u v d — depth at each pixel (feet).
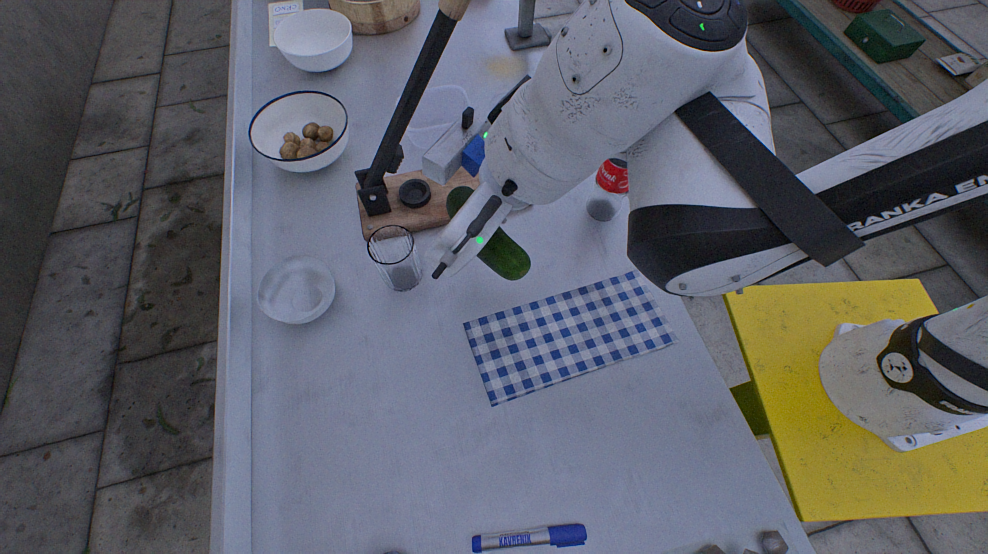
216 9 8.097
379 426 1.785
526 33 2.968
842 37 6.375
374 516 1.628
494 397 1.835
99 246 5.550
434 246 1.195
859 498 1.747
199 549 3.966
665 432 1.777
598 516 1.631
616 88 0.725
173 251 5.518
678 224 0.800
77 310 5.116
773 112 6.804
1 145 5.253
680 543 1.590
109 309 5.124
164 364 4.804
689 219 0.789
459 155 1.224
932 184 0.587
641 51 0.666
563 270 2.146
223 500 1.483
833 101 6.933
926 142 0.582
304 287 2.084
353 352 1.938
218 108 6.799
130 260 5.451
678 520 1.625
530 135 0.932
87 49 7.164
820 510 1.726
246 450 1.696
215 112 6.755
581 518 1.627
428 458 1.726
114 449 4.377
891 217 0.655
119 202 5.894
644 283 2.103
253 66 2.898
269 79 2.835
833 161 0.672
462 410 1.817
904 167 0.596
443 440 1.759
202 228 5.692
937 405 1.570
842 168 0.654
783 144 6.469
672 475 1.700
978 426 1.857
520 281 2.115
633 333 1.978
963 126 0.556
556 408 1.822
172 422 4.506
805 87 7.094
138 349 4.887
